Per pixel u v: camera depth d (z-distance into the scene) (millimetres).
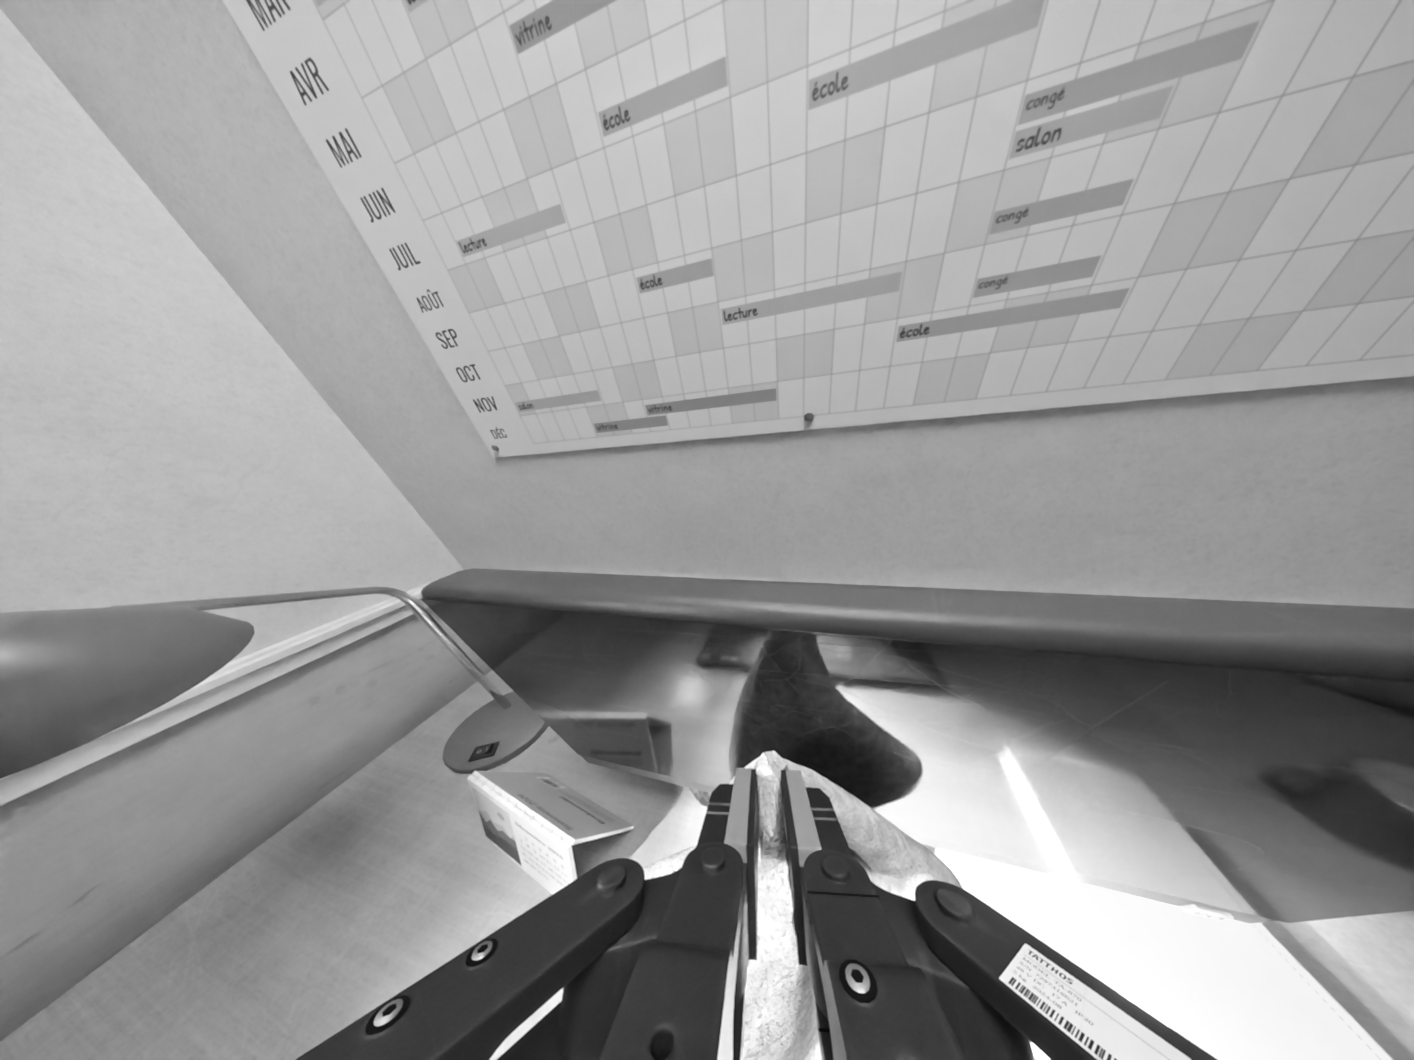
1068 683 106
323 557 420
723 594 140
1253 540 270
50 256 266
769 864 81
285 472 388
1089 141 172
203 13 223
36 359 262
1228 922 221
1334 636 87
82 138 276
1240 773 113
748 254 231
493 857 319
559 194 236
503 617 171
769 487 345
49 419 267
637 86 196
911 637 112
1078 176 179
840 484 324
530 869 297
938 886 52
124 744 294
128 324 297
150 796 312
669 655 155
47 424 266
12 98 252
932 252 210
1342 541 256
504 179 238
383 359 359
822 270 228
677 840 320
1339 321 189
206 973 260
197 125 264
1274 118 156
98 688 144
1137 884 191
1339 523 249
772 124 193
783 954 80
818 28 170
